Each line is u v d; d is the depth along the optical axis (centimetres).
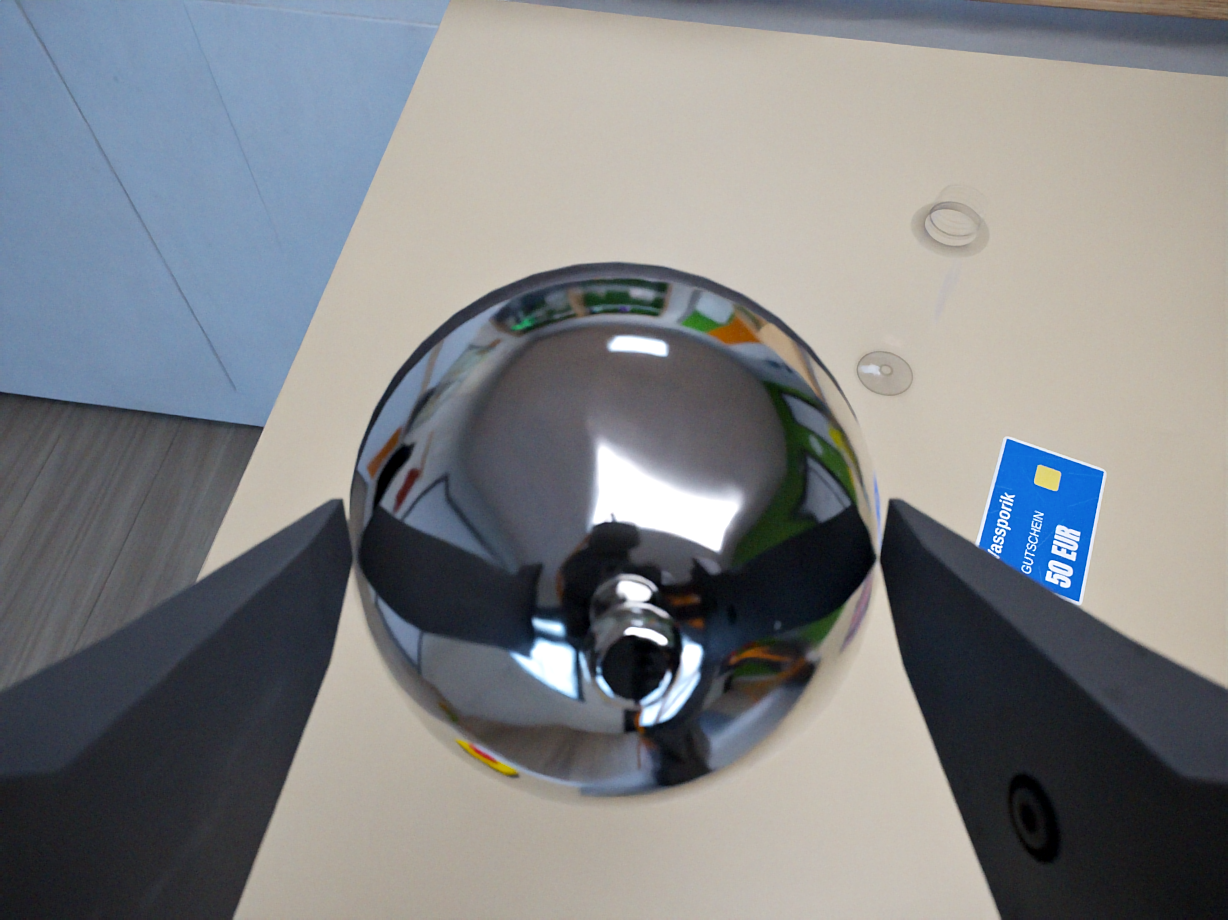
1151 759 7.4
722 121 64.5
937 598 10.7
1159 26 74.1
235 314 124.3
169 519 146.5
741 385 11.7
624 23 70.3
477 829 39.9
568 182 61.2
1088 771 8.2
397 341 54.0
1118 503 48.7
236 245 112.5
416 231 58.7
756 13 77.8
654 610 10.1
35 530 145.3
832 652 12.2
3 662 134.2
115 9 87.1
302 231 107.7
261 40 86.7
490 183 61.0
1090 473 49.5
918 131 64.1
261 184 102.3
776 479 11.5
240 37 86.8
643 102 65.5
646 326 11.9
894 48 68.9
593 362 11.5
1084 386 52.7
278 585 10.4
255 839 10.4
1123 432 51.1
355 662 43.8
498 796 40.6
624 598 10.9
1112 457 50.2
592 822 40.1
